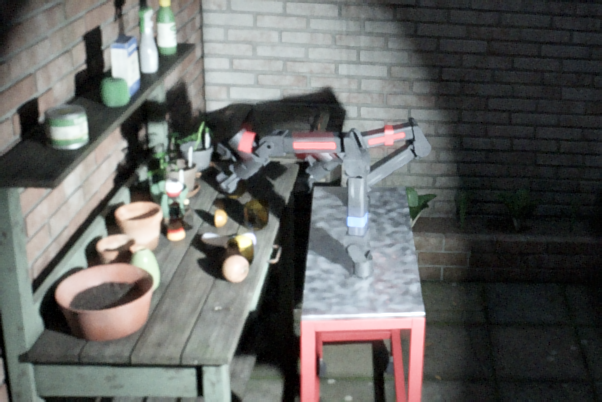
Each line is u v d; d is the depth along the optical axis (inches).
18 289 79.42
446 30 157.81
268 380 129.77
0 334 81.61
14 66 82.17
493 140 165.87
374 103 161.33
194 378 84.94
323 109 156.73
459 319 149.73
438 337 143.90
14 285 79.25
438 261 160.27
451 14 156.85
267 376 130.60
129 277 89.68
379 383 131.04
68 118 81.67
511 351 141.66
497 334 146.09
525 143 166.74
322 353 137.23
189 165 116.71
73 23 95.96
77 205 99.10
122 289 88.13
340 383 130.33
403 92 161.33
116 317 82.93
